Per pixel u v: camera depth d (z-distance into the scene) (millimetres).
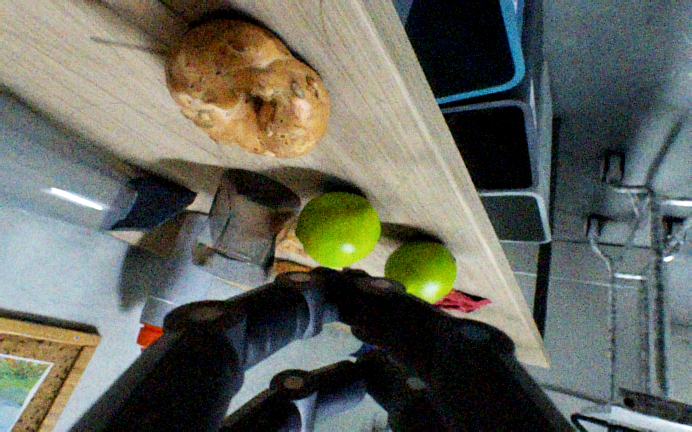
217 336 71
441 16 753
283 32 166
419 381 120
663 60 965
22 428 420
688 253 1809
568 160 1428
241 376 80
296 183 320
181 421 50
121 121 306
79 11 193
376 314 97
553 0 904
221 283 648
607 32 938
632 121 1171
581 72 1062
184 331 70
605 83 1073
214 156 317
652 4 853
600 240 1938
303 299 98
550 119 1143
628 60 991
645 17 882
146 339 451
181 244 491
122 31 198
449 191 256
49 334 433
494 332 82
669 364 1628
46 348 435
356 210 272
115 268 502
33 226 428
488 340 78
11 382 410
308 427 112
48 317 443
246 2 156
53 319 447
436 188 257
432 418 104
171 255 490
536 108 826
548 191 1069
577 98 1149
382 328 94
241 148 228
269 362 752
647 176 1385
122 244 508
